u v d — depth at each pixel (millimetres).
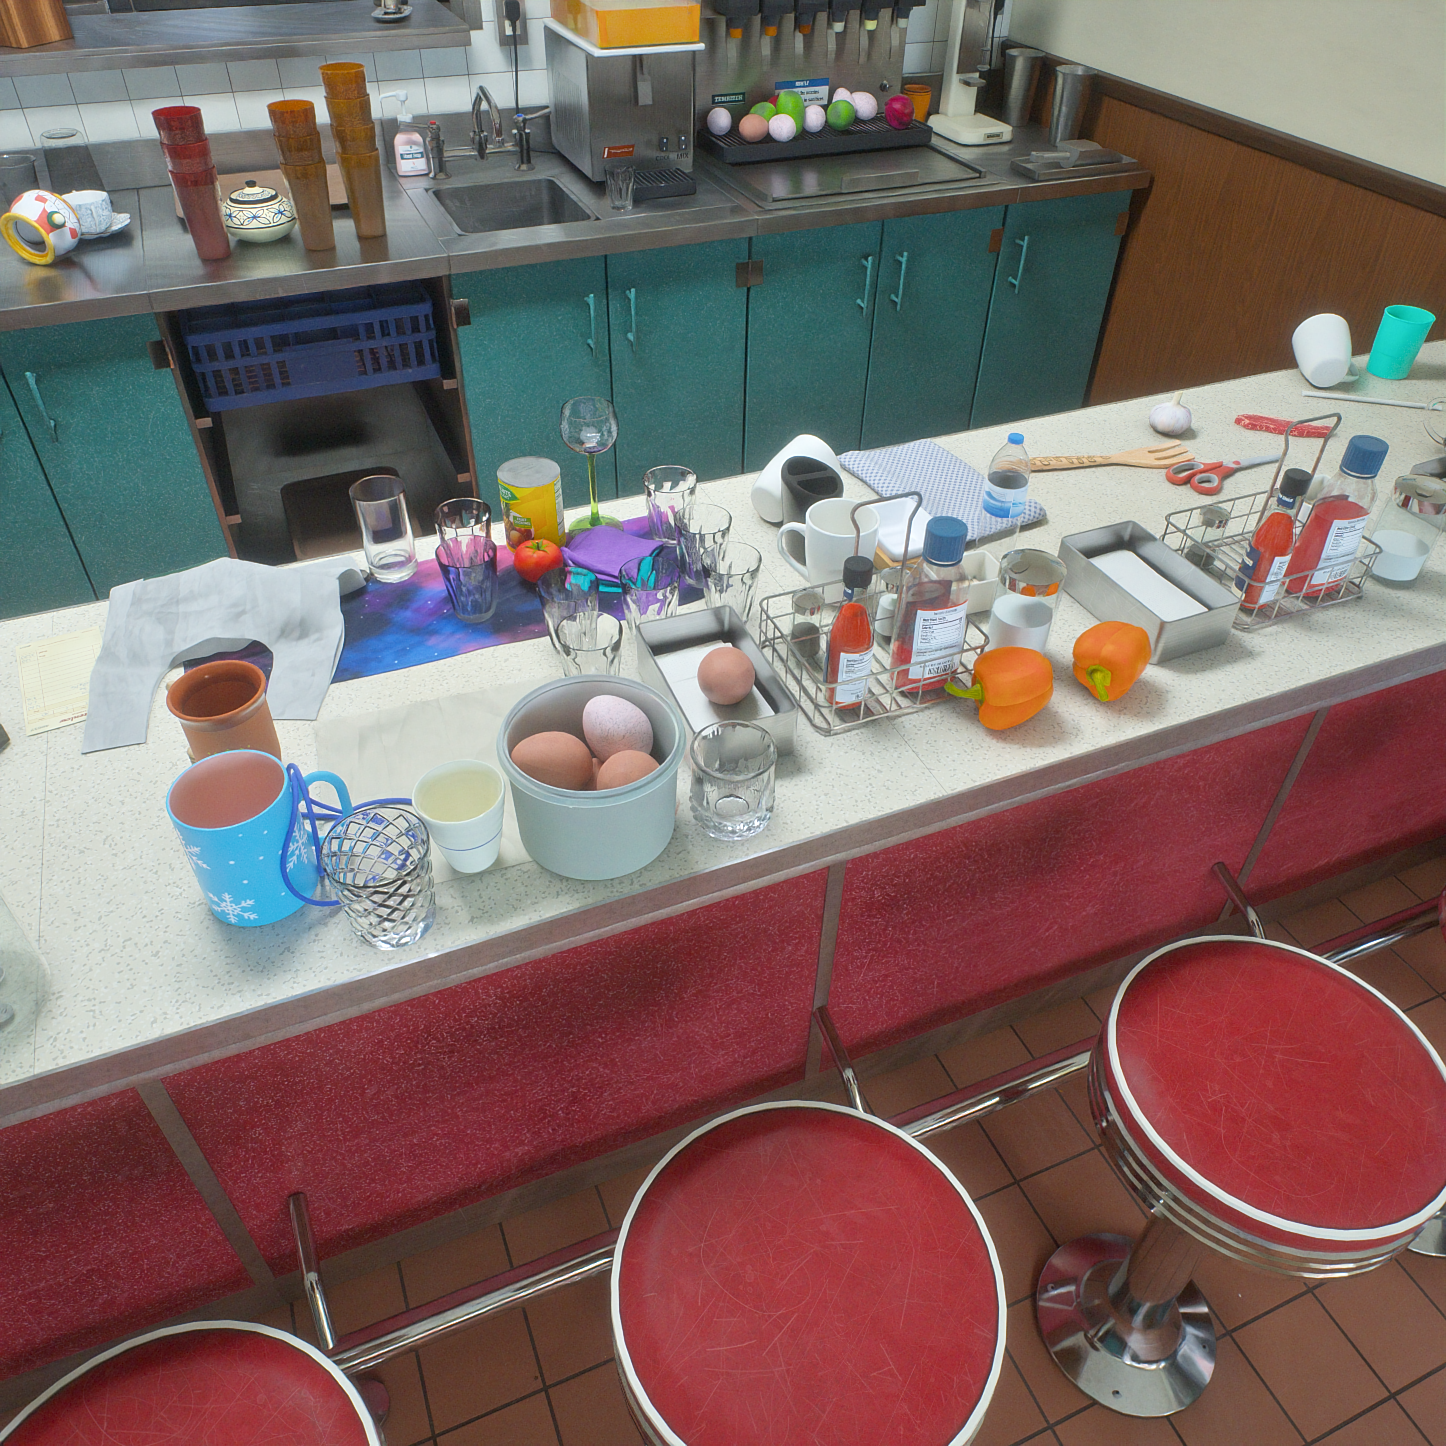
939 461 1607
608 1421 1493
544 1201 1706
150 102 2487
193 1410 907
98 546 2362
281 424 3004
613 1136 1628
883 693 1164
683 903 1041
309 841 991
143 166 2521
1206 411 1758
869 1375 936
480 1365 1542
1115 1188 1746
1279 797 1790
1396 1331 1592
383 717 1177
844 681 1130
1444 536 1487
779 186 2570
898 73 2883
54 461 2225
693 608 1336
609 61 2430
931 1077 1888
